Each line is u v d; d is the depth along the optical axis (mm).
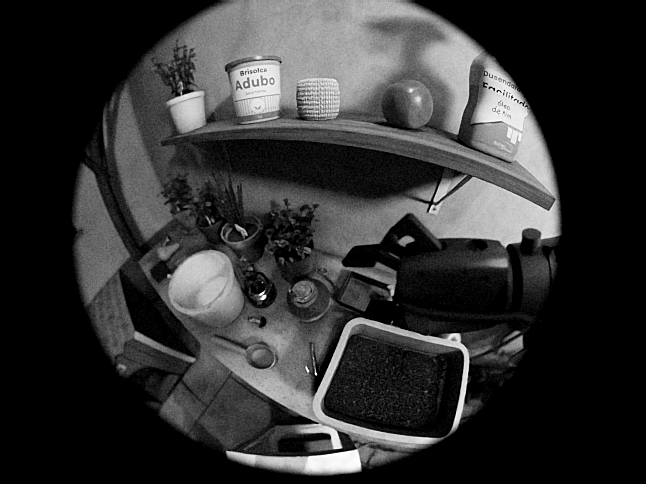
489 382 505
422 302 135
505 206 274
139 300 953
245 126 279
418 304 139
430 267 123
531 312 64
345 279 585
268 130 249
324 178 484
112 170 754
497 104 121
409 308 140
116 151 737
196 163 734
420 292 135
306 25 233
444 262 117
